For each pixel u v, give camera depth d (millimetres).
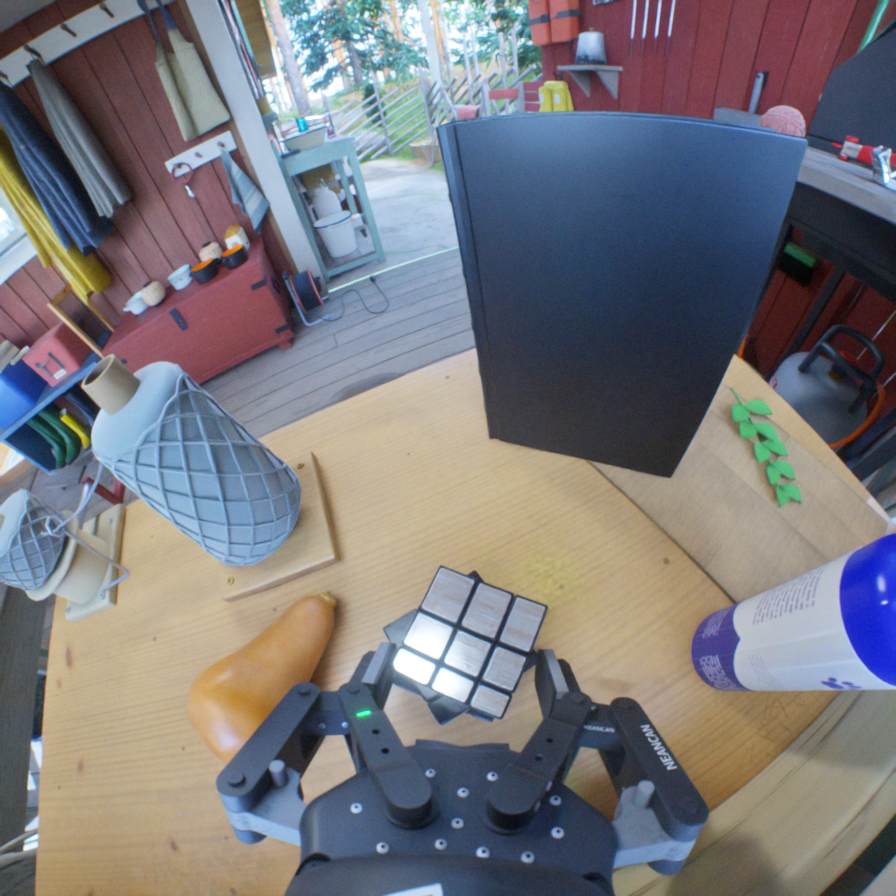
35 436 1443
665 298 134
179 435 143
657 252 120
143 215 1181
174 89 848
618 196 109
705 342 139
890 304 534
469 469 266
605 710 107
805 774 88
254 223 1397
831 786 72
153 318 1236
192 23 692
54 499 1411
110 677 198
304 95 6546
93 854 113
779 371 731
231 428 183
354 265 2004
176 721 178
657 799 61
